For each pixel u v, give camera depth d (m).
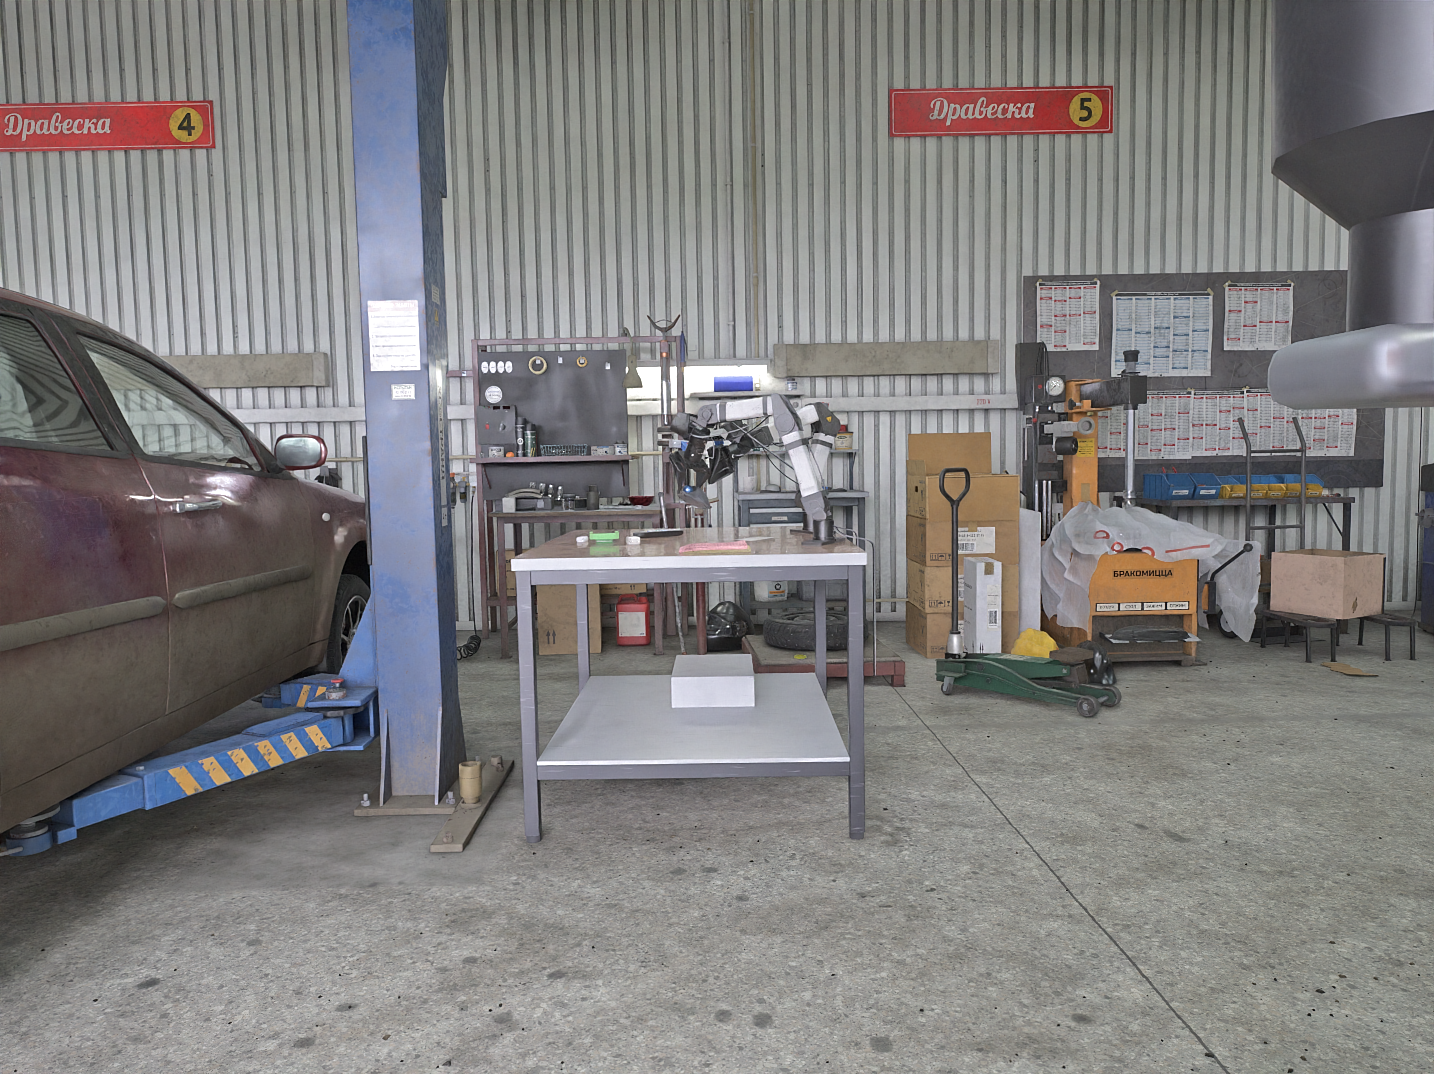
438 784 3.098
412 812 3.057
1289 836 2.751
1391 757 3.430
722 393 6.177
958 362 6.271
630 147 6.236
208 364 6.223
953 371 6.275
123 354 2.949
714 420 3.100
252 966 2.146
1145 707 4.163
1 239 6.238
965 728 3.898
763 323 6.311
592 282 6.286
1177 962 2.086
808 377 6.346
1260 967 2.059
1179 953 2.123
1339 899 2.362
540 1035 1.866
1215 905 2.343
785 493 5.859
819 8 6.172
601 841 2.813
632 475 6.381
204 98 6.184
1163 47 6.228
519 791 3.255
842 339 6.345
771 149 6.235
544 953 2.178
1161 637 4.755
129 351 2.866
